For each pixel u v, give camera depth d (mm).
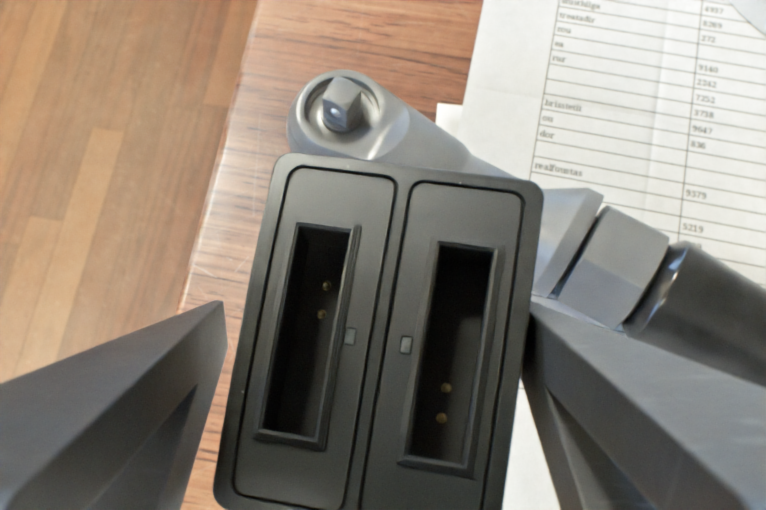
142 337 122
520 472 286
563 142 326
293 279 137
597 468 118
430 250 132
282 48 346
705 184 318
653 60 337
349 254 132
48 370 108
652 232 273
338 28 349
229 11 1466
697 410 91
